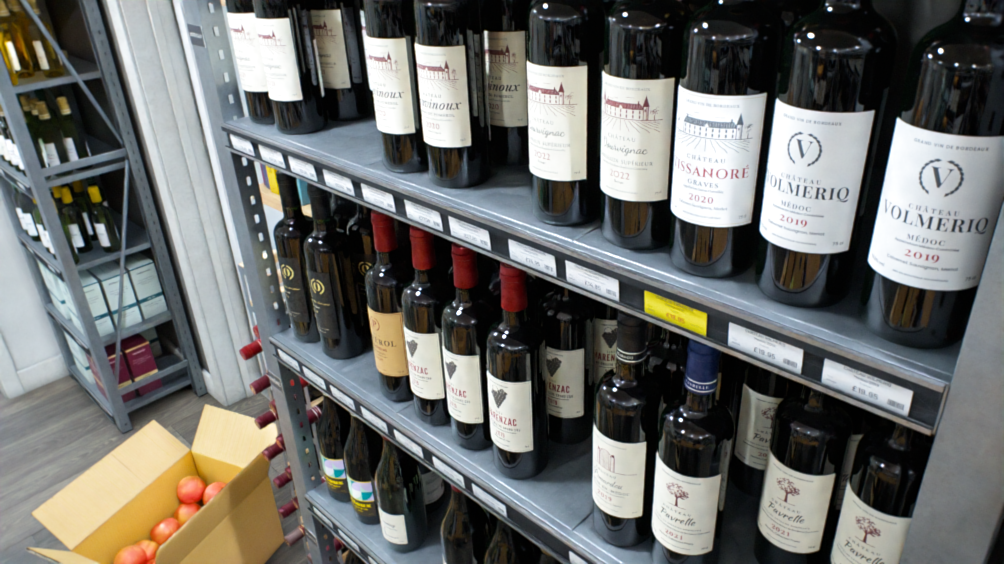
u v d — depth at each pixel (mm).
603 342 1048
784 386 855
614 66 636
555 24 664
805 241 571
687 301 631
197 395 3068
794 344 573
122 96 2505
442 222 846
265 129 1107
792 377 584
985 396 492
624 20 614
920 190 496
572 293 954
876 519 712
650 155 656
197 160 2604
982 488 517
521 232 749
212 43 1103
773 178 576
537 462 980
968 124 464
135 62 2371
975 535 533
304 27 1018
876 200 782
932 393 510
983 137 465
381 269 1058
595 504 884
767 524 815
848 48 503
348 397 1183
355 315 1235
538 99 706
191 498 2297
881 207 533
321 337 1250
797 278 587
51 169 2437
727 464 764
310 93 1054
